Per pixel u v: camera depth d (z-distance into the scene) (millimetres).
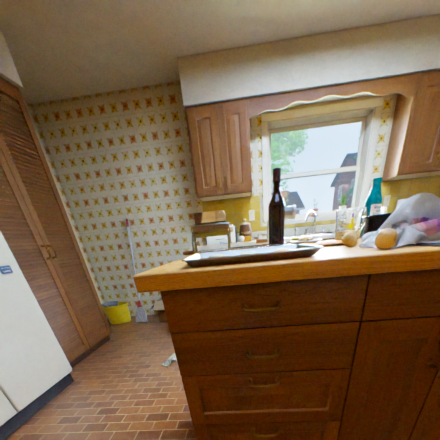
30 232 1773
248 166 2402
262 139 2524
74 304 2172
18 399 1441
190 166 2678
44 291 1875
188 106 2209
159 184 2777
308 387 781
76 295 2215
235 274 555
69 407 1633
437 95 2093
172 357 2152
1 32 1612
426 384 747
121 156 2660
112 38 1796
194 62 2045
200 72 2074
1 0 1457
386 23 1893
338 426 857
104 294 3486
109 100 2433
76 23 1651
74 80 2196
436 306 621
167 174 2725
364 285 601
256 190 2765
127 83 2305
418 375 732
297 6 1684
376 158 2573
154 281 571
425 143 2257
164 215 2936
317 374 746
